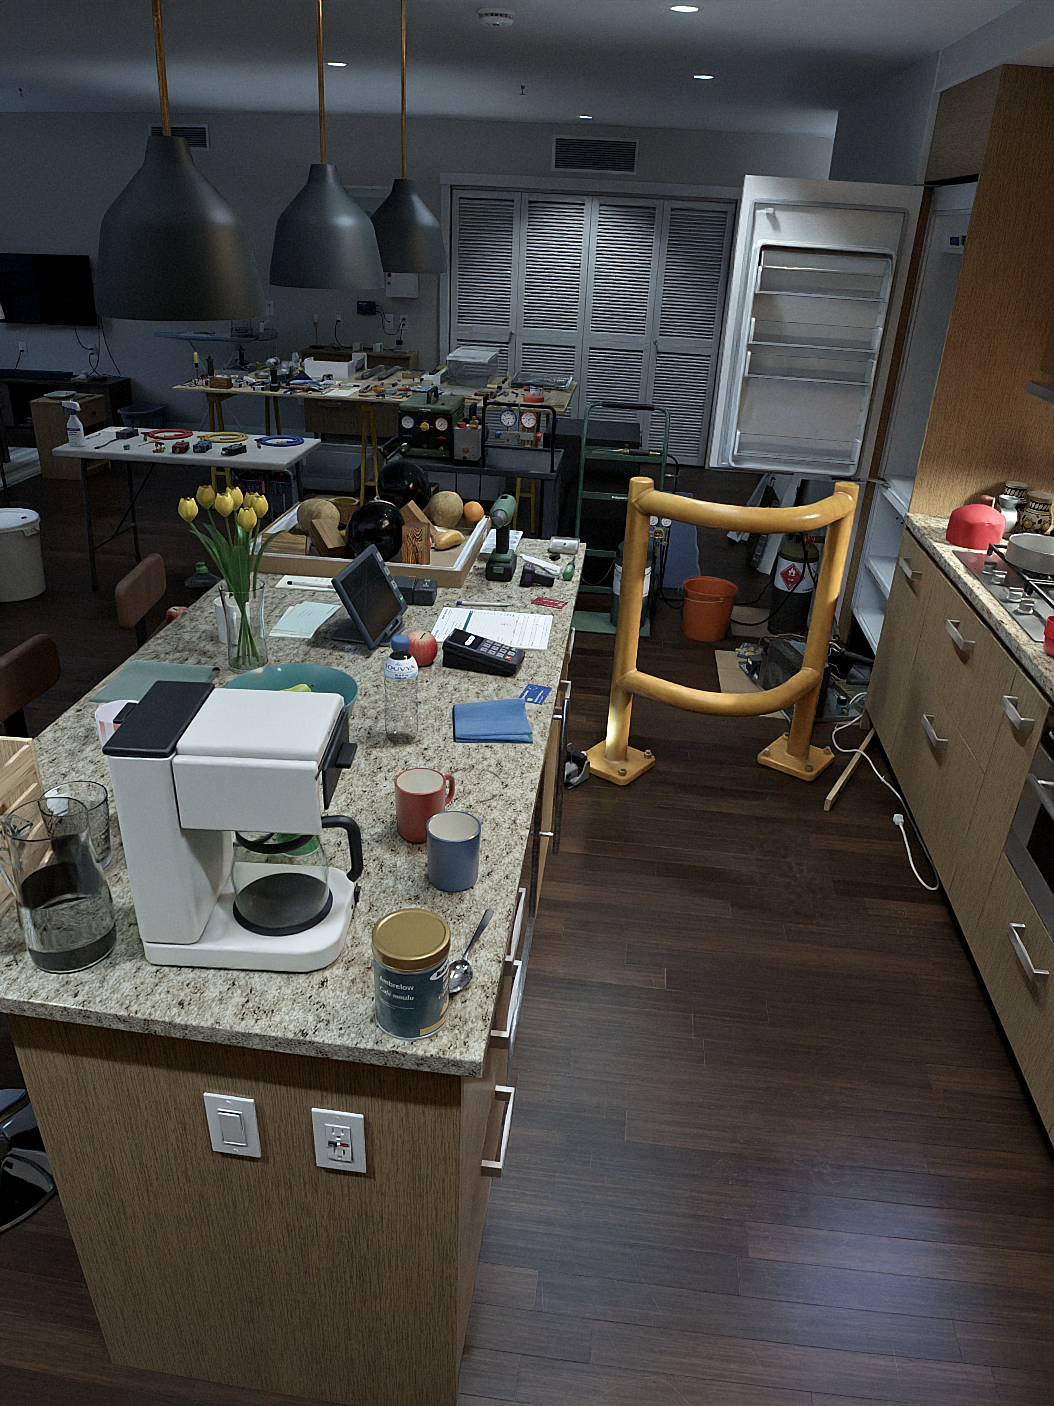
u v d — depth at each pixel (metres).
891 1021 2.489
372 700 1.983
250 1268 1.457
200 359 7.811
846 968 2.665
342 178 7.383
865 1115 2.215
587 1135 2.139
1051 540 2.963
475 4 3.221
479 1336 1.730
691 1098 2.242
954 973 2.662
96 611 4.714
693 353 7.703
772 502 5.540
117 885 1.411
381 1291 1.443
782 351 3.883
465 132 7.144
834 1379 1.682
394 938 1.146
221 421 6.062
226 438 4.870
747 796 3.454
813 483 5.270
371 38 3.937
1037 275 3.141
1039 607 2.673
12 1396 1.586
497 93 5.528
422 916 1.184
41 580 4.874
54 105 6.918
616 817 3.295
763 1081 2.296
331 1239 1.397
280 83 5.448
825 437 4.015
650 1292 1.819
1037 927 2.213
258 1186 1.359
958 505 3.512
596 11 3.238
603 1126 2.162
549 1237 1.913
